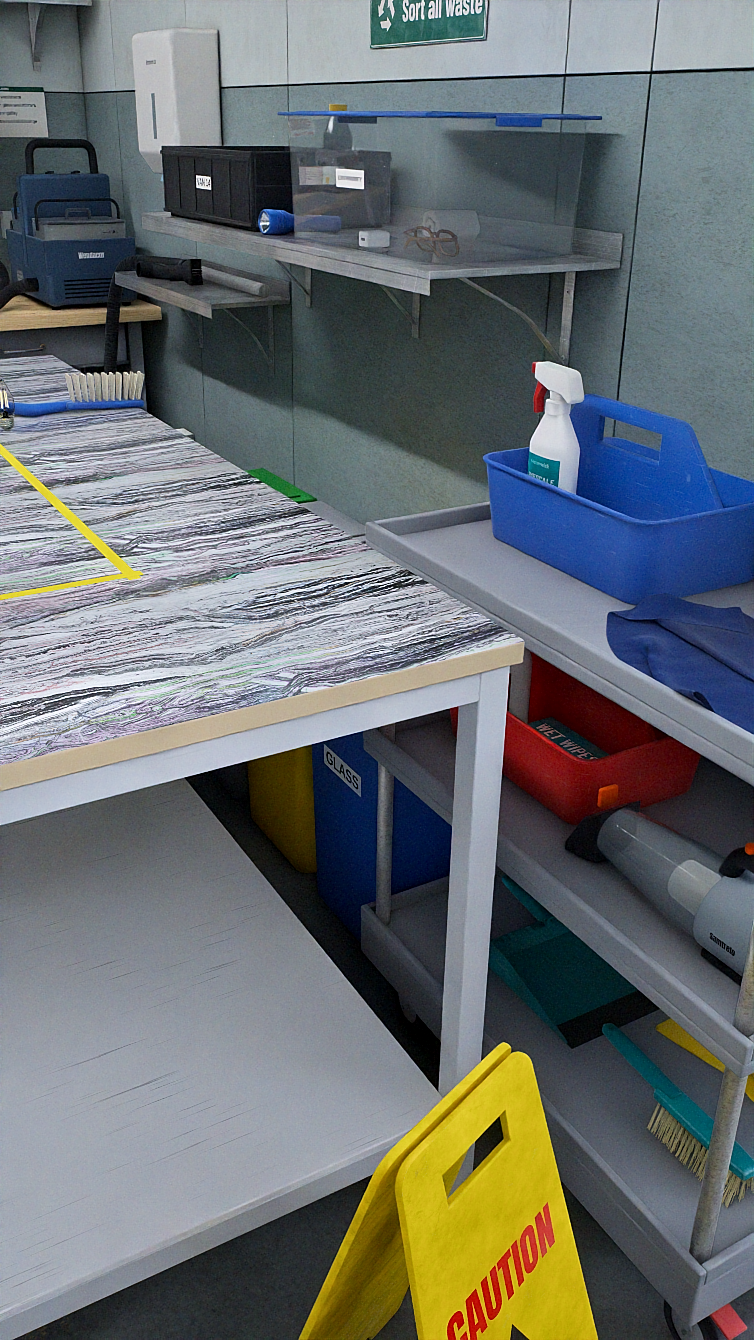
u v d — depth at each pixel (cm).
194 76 286.5
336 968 179.1
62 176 347.8
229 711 110.2
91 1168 144.3
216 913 191.1
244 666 119.0
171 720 108.2
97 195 354.7
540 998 178.1
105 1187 141.8
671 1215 143.4
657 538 139.9
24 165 379.2
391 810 185.1
